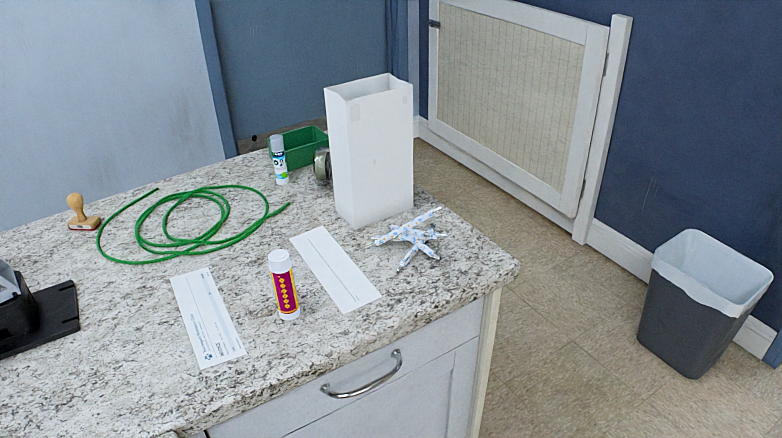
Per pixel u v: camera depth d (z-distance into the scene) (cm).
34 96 180.8
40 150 191.1
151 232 93.1
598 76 169.1
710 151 148.8
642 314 157.3
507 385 152.1
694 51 142.7
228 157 237.6
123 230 94.0
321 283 80.2
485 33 212.2
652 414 139.3
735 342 158.3
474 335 92.9
